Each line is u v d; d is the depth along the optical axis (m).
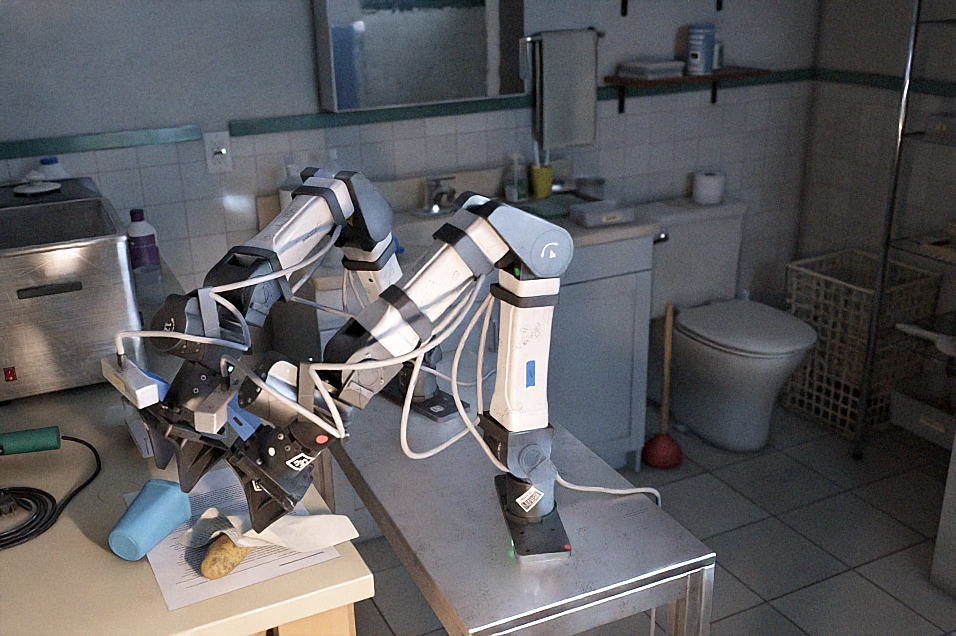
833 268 3.691
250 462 1.071
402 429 1.084
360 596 1.146
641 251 2.837
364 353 1.039
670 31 3.261
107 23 2.483
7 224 1.810
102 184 2.599
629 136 3.318
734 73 3.194
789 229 3.795
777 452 3.236
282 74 2.723
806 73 3.574
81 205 1.858
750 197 3.652
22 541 1.224
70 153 2.539
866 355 3.062
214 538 1.189
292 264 1.235
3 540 1.231
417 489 1.335
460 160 3.057
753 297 3.823
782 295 3.892
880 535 2.760
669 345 3.050
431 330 1.065
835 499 2.948
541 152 3.181
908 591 2.515
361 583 1.141
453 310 1.067
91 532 1.247
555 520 1.234
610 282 2.821
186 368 1.156
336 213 1.283
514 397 1.159
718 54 3.264
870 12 3.328
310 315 2.494
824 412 3.420
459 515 1.270
